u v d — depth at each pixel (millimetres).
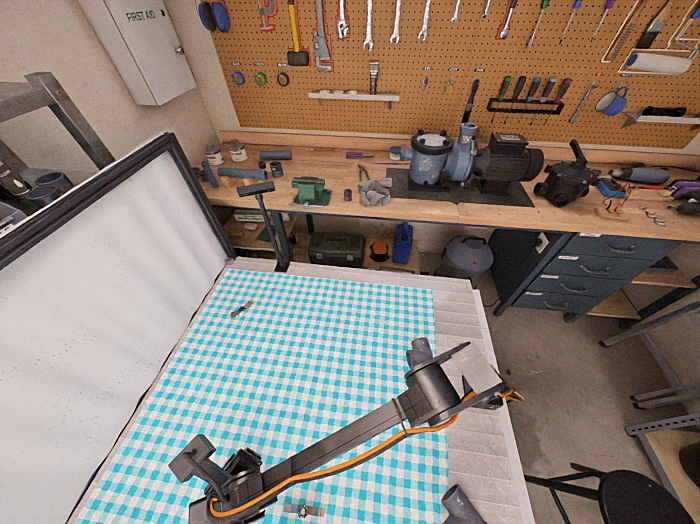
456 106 1355
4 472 503
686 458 1156
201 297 1042
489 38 1139
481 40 1147
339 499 643
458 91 1304
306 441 723
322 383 829
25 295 506
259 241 1581
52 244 542
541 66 1190
